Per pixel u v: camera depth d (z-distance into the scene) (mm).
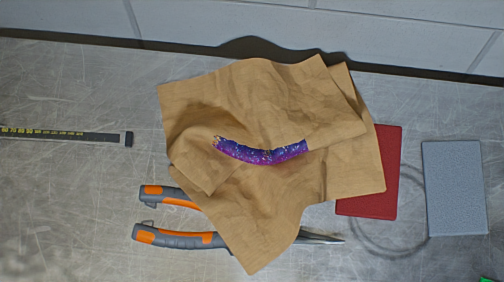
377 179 925
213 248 905
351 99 935
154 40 1007
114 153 949
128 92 968
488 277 908
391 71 1018
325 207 930
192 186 914
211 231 905
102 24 973
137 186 938
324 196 900
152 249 920
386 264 913
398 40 921
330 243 908
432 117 956
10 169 945
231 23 930
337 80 938
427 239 920
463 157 934
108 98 966
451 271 910
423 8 833
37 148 951
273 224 910
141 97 966
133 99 965
